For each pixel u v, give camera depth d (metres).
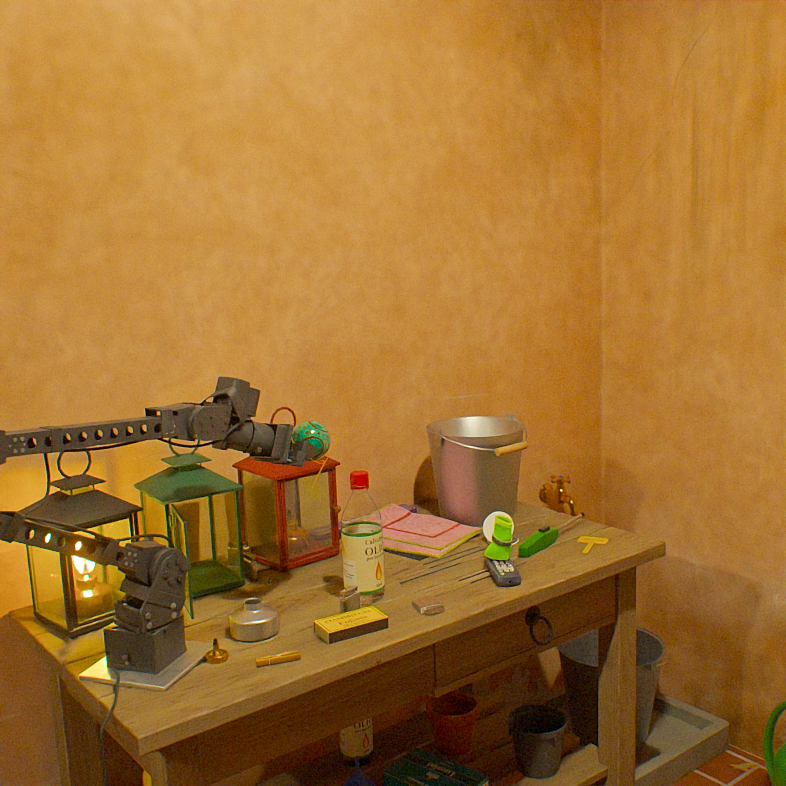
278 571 1.981
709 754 2.584
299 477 1.970
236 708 1.443
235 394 1.627
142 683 1.490
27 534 1.400
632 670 2.117
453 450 2.181
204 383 2.033
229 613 1.776
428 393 2.422
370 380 2.304
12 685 1.856
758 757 2.597
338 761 2.219
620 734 2.118
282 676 1.514
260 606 1.667
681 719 2.730
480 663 1.827
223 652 1.583
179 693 1.471
